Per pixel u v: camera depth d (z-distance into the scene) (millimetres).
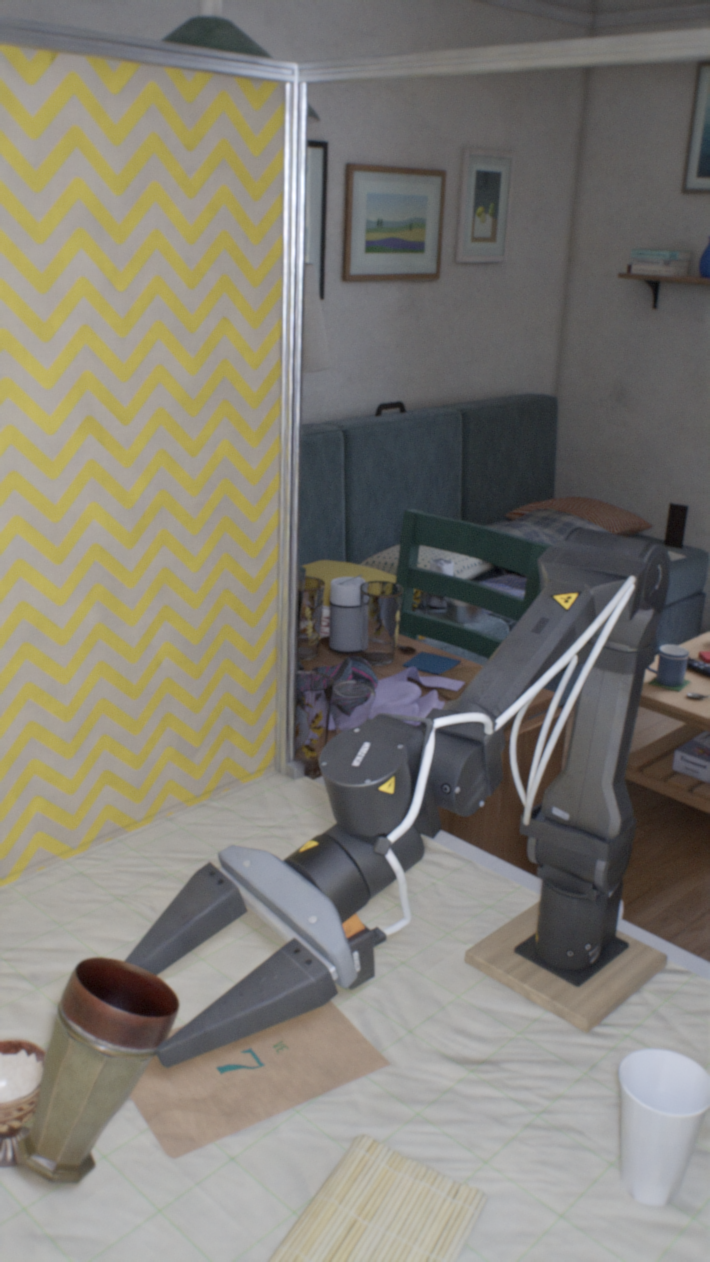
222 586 1354
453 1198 857
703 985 1119
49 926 1173
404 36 3826
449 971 1126
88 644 1234
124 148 1103
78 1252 812
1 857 1227
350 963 709
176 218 1168
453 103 4074
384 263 4033
